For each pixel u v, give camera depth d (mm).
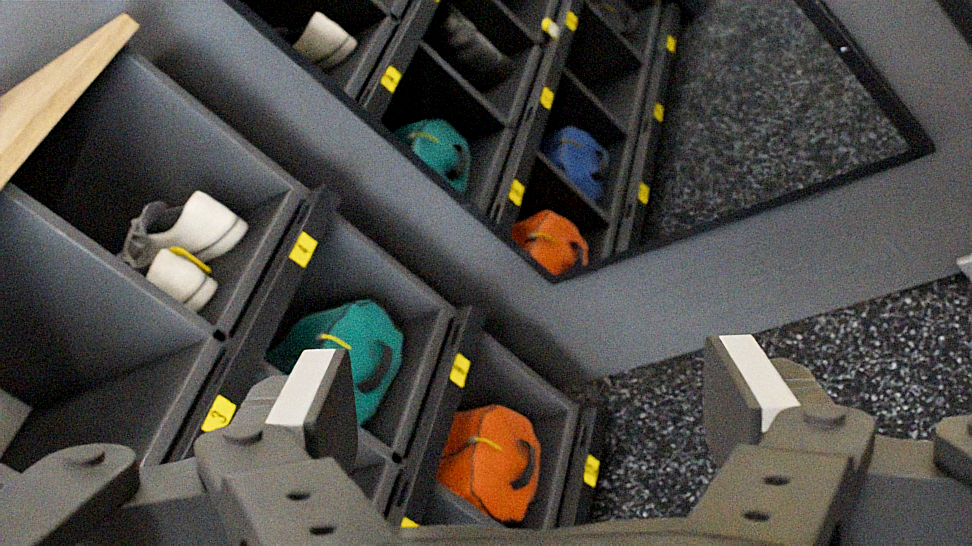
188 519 147
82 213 1610
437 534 127
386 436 1475
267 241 1425
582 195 1554
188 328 1292
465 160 1541
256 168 1481
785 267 1614
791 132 1411
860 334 1681
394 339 1589
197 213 1434
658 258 1644
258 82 1519
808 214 1530
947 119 1373
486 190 1578
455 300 1794
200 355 1277
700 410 1771
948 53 1303
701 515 115
